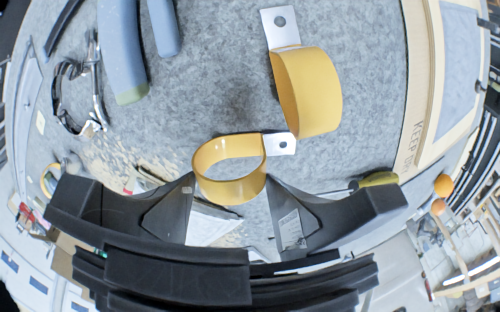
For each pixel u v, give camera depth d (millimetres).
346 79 135
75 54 80
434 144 184
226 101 139
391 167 221
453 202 1066
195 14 94
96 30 76
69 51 74
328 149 181
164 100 130
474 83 110
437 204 401
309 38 113
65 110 106
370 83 138
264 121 153
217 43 110
